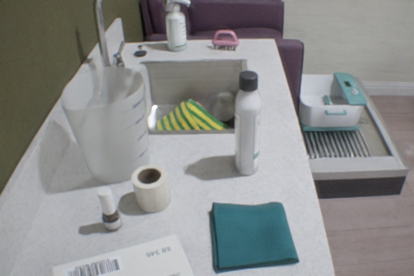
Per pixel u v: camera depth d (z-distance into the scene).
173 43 1.161
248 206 0.640
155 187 0.611
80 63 0.925
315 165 1.823
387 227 1.703
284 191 0.675
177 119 1.030
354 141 1.972
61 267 0.464
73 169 0.739
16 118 0.618
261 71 1.053
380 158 1.843
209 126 1.037
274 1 2.076
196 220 0.627
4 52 0.572
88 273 0.458
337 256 1.594
